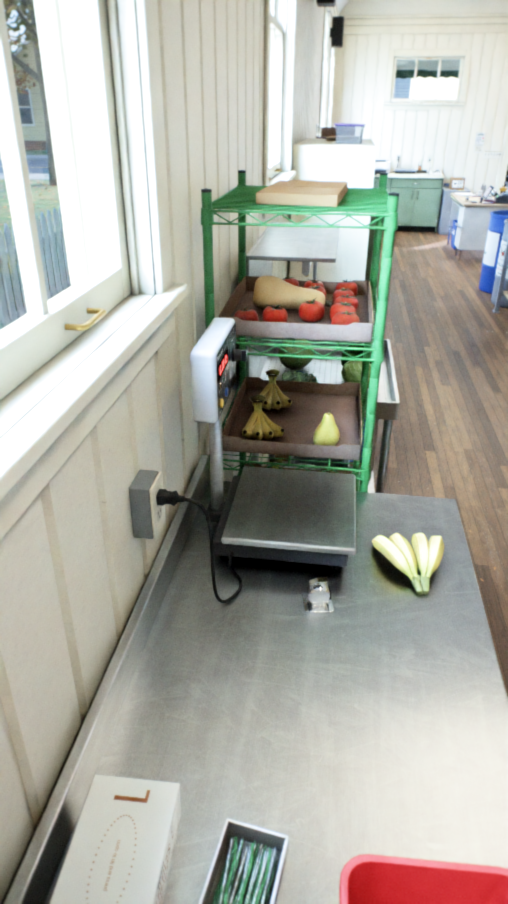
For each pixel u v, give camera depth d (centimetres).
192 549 149.8
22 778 85.8
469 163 1057.8
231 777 98.6
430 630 126.7
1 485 63.4
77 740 95.3
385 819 92.9
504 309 657.2
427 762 101.0
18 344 82.1
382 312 152.9
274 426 186.3
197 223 158.6
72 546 93.9
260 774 99.1
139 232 120.1
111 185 111.7
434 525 158.9
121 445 112.7
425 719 108.2
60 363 91.1
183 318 151.2
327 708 110.1
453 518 161.7
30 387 83.2
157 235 120.5
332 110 1050.1
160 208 120.1
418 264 849.0
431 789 97.0
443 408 437.3
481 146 1043.5
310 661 119.5
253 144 240.5
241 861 87.3
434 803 95.1
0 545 72.9
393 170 1079.0
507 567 284.9
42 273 88.6
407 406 440.0
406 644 123.4
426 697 112.2
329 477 164.0
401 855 88.4
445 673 117.1
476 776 98.9
